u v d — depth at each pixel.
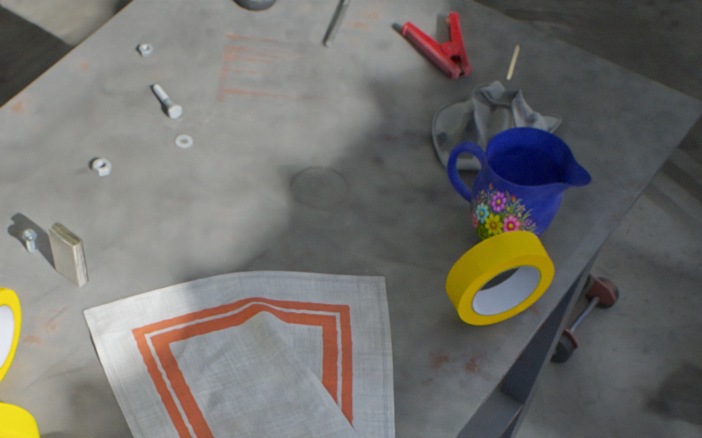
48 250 1.282
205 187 1.343
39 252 1.280
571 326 2.263
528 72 1.469
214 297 1.250
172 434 1.150
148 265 1.275
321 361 1.206
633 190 1.360
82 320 1.229
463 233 1.316
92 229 1.301
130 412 1.163
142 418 1.159
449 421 1.172
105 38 1.480
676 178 2.548
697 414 2.202
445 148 1.371
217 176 1.354
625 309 2.341
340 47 1.486
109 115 1.404
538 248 1.169
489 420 1.925
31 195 1.327
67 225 1.303
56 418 1.159
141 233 1.301
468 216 1.331
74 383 1.183
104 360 1.196
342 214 1.327
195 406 1.170
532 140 1.249
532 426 2.177
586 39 2.796
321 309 1.245
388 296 1.261
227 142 1.385
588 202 1.347
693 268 2.406
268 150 1.380
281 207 1.330
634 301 2.353
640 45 2.784
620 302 2.351
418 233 1.314
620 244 2.438
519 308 1.235
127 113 1.407
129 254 1.283
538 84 1.457
